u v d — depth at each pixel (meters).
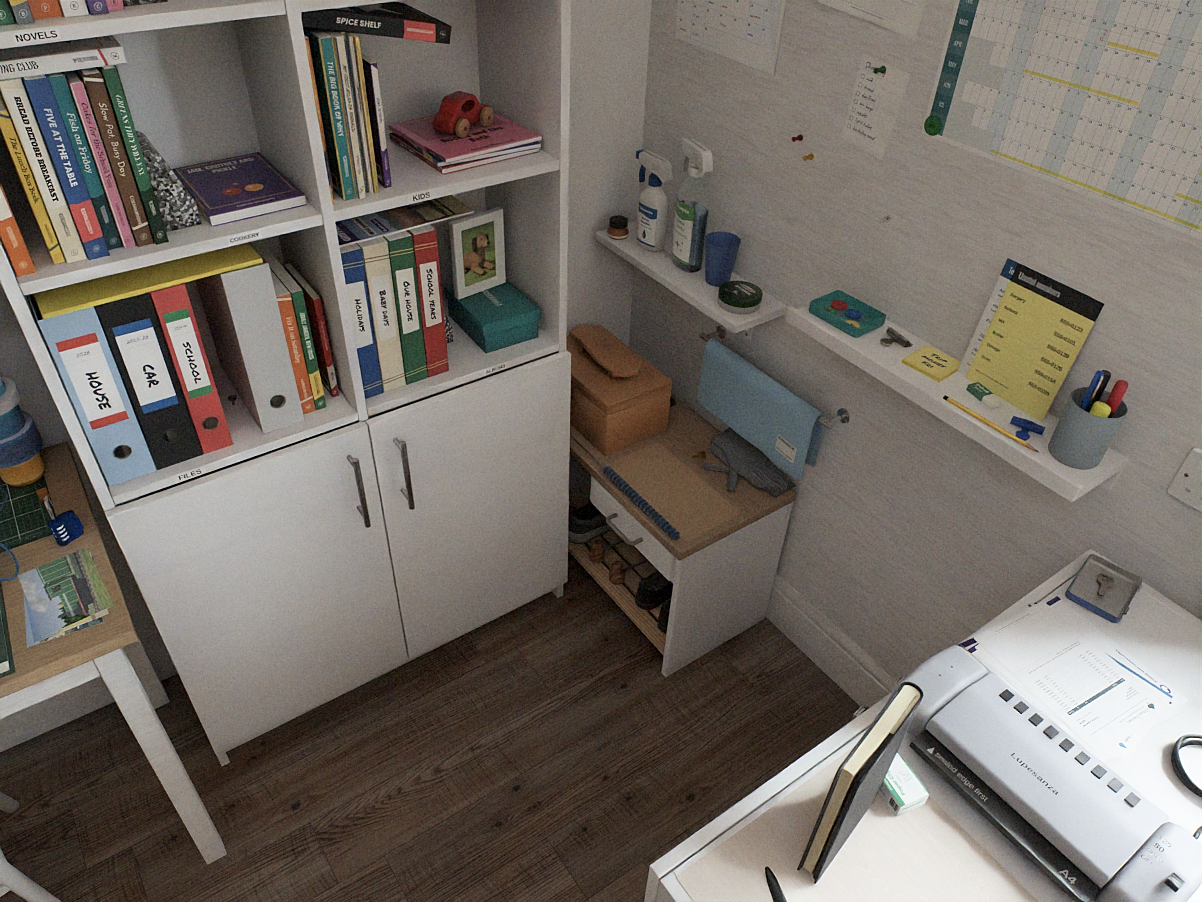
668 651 2.051
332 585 1.759
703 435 2.131
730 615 2.136
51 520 1.372
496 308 1.750
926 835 1.000
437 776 1.893
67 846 1.741
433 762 1.918
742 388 1.933
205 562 1.543
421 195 1.422
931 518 1.694
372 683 2.071
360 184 1.372
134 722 1.408
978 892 0.951
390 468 1.678
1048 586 1.312
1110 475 1.305
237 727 1.823
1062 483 1.262
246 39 1.350
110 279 1.286
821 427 1.816
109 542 1.788
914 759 1.077
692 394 2.222
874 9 1.408
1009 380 1.411
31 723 1.900
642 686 2.092
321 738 1.953
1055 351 1.340
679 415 2.190
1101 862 0.920
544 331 1.819
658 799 1.870
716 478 2.008
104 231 1.207
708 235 1.843
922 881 0.959
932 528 1.701
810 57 1.548
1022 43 1.232
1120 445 1.322
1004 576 1.595
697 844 0.986
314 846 1.763
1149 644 1.230
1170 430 1.250
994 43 1.266
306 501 1.601
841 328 1.571
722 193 1.865
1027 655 1.196
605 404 1.966
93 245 1.192
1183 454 1.247
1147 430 1.279
